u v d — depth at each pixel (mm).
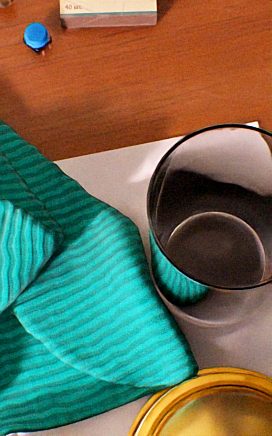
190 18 558
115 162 538
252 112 544
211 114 544
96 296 511
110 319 507
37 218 523
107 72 551
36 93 549
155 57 553
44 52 554
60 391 506
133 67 551
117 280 506
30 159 535
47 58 553
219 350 514
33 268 506
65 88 549
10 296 504
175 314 519
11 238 507
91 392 505
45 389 506
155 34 556
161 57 553
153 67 551
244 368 512
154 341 499
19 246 505
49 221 522
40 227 506
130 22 553
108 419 507
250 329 516
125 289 504
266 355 513
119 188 535
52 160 540
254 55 552
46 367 509
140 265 504
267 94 547
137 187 535
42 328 509
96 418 507
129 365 502
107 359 505
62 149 541
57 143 542
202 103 546
